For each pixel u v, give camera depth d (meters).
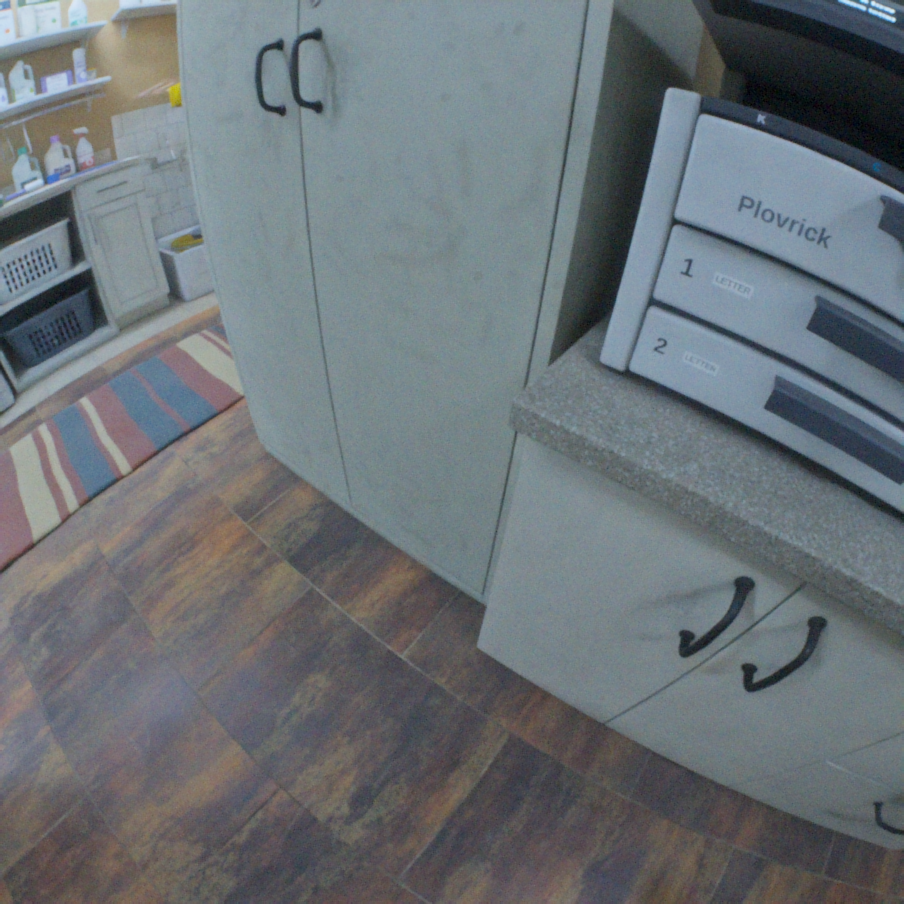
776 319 0.291
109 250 1.614
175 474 1.235
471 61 0.339
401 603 1.014
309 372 0.871
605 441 0.347
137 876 0.441
